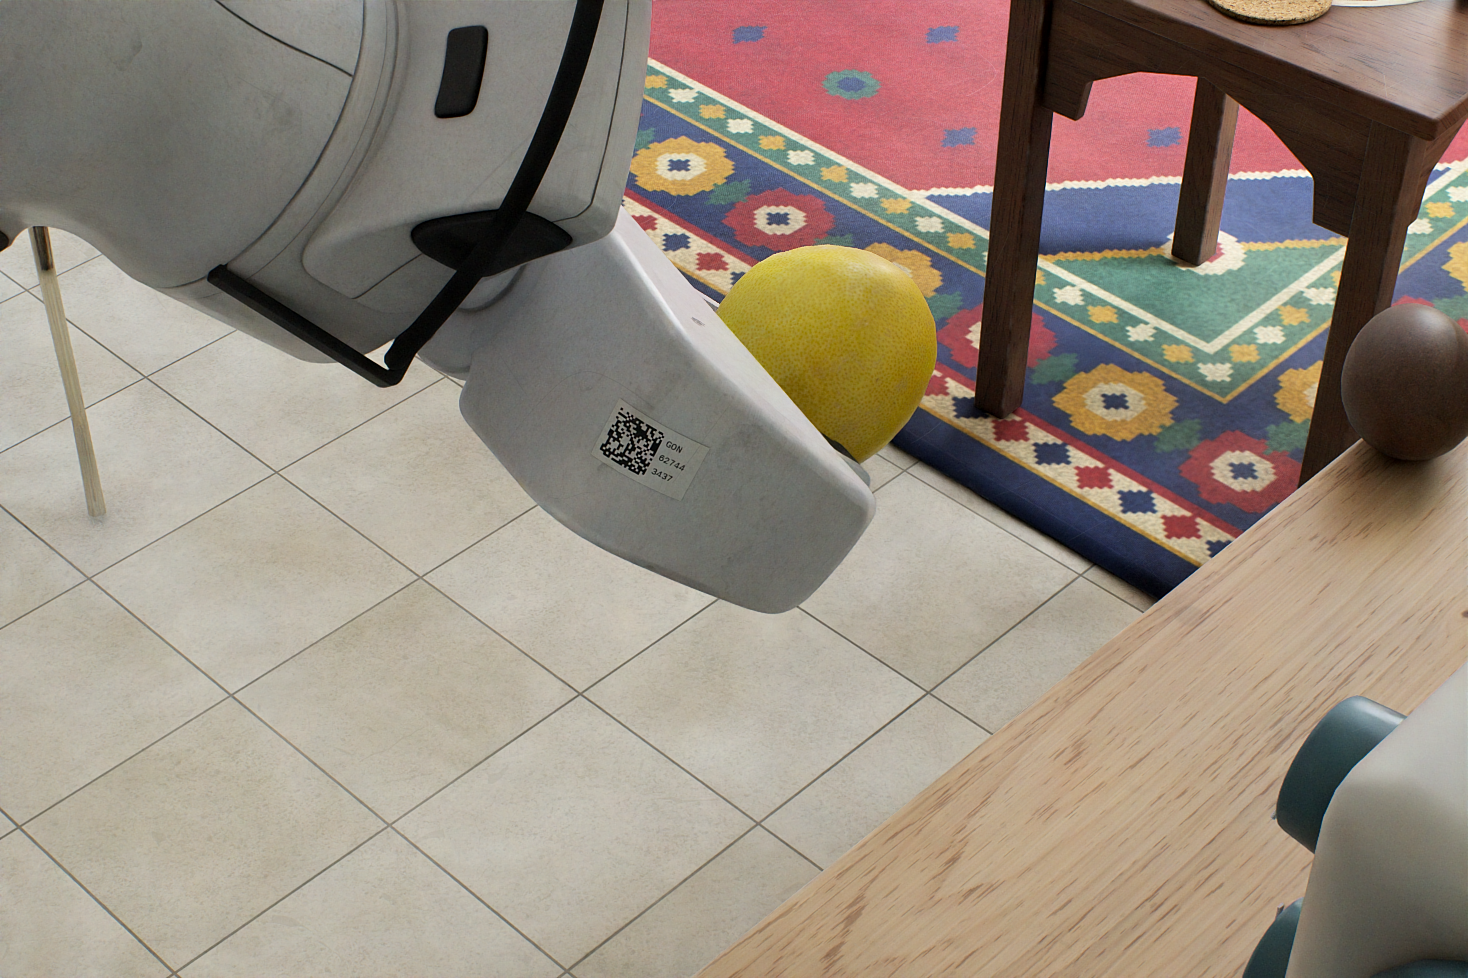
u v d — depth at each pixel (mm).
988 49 2766
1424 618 967
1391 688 936
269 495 2165
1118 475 2184
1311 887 533
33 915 1795
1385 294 1898
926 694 1978
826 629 2036
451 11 517
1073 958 834
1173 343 2337
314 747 1928
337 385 2288
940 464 2195
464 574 2086
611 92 500
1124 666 945
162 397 2273
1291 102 1862
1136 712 926
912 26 2805
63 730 1941
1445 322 1023
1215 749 911
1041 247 2461
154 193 498
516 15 510
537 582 2079
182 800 1884
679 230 2481
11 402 2266
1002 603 2062
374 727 1945
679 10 2831
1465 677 539
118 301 2390
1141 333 2350
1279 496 2163
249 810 1876
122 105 475
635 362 531
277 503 2157
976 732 1945
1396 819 507
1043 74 2017
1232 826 881
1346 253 1884
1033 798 891
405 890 1816
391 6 521
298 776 1904
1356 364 1024
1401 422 1006
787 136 2621
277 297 525
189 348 2332
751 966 831
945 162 2583
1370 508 1018
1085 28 1963
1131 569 2087
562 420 540
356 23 509
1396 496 1024
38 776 1902
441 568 2092
